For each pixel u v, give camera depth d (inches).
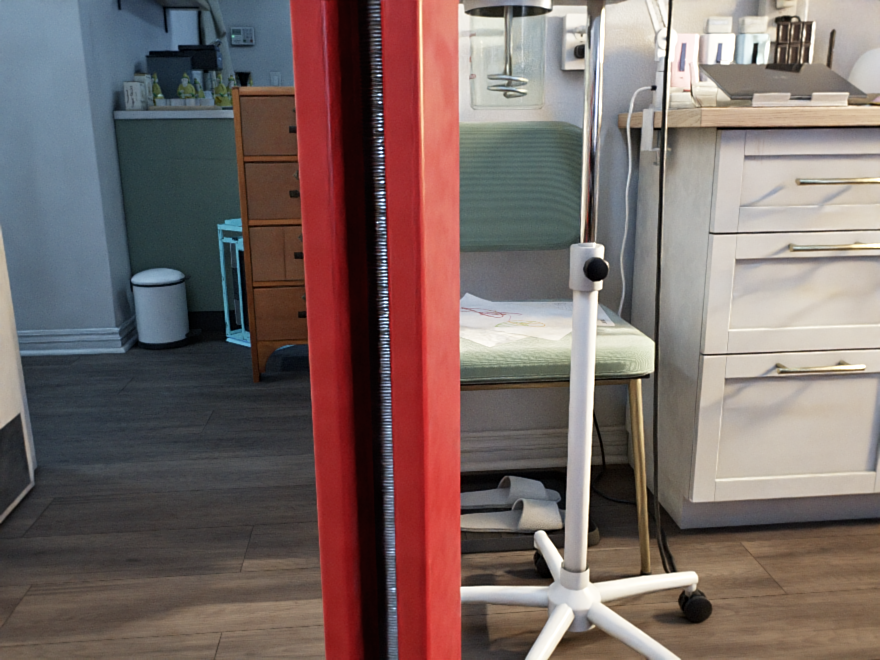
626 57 67.62
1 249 70.65
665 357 64.61
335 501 15.81
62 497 70.16
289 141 94.83
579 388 43.56
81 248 112.94
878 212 55.74
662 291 64.79
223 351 116.25
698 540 61.82
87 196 111.22
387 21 13.12
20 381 73.58
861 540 61.58
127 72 125.72
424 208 13.89
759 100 52.75
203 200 122.41
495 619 52.11
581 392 43.57
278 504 68.45
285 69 205.50
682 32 67.54
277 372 105.88
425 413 14.82
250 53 203.69
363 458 18.04
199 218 123.04
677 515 64.15
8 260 112.39
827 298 57.36
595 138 40.28
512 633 50.65
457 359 16.71
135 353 115.65
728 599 54.07
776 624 51.30
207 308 126.73
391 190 13.83
